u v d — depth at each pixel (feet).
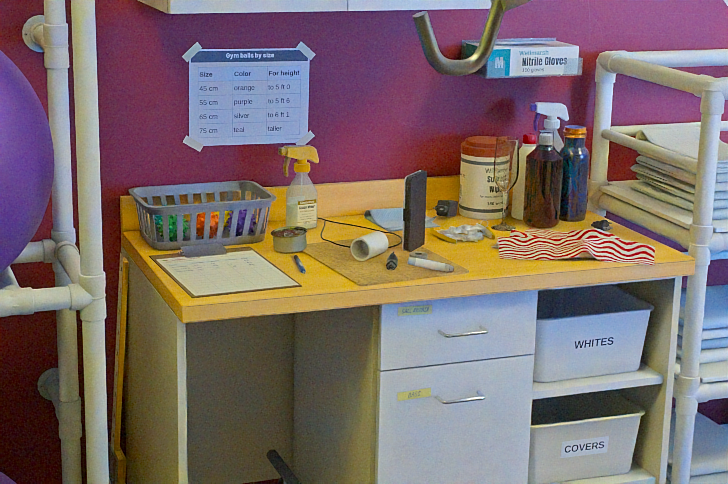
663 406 10.347
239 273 9.269
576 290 11.257
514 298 9.551
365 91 10.818
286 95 10.590
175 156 10.403
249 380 10.945
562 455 10.290
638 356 10.329
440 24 10.903
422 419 9.530
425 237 10.331
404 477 9.595
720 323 10.732
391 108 10.933
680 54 11.460
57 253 9.393
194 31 10.217
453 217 10.952
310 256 9.739
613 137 11.193
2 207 8.043
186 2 9.078
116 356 10.386
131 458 10.626
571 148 10.767
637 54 11.334
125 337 10.500
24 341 10.346
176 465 9.092
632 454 10.532
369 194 10.953
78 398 9.829
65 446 9.864
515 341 9.641
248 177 10.651
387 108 10.920
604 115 11.347
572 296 11.315
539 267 9.600
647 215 10.781
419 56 10.907
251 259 9.612
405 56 10.865
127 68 10.109
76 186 10.193
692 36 11.754
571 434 10.256
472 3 9.806
